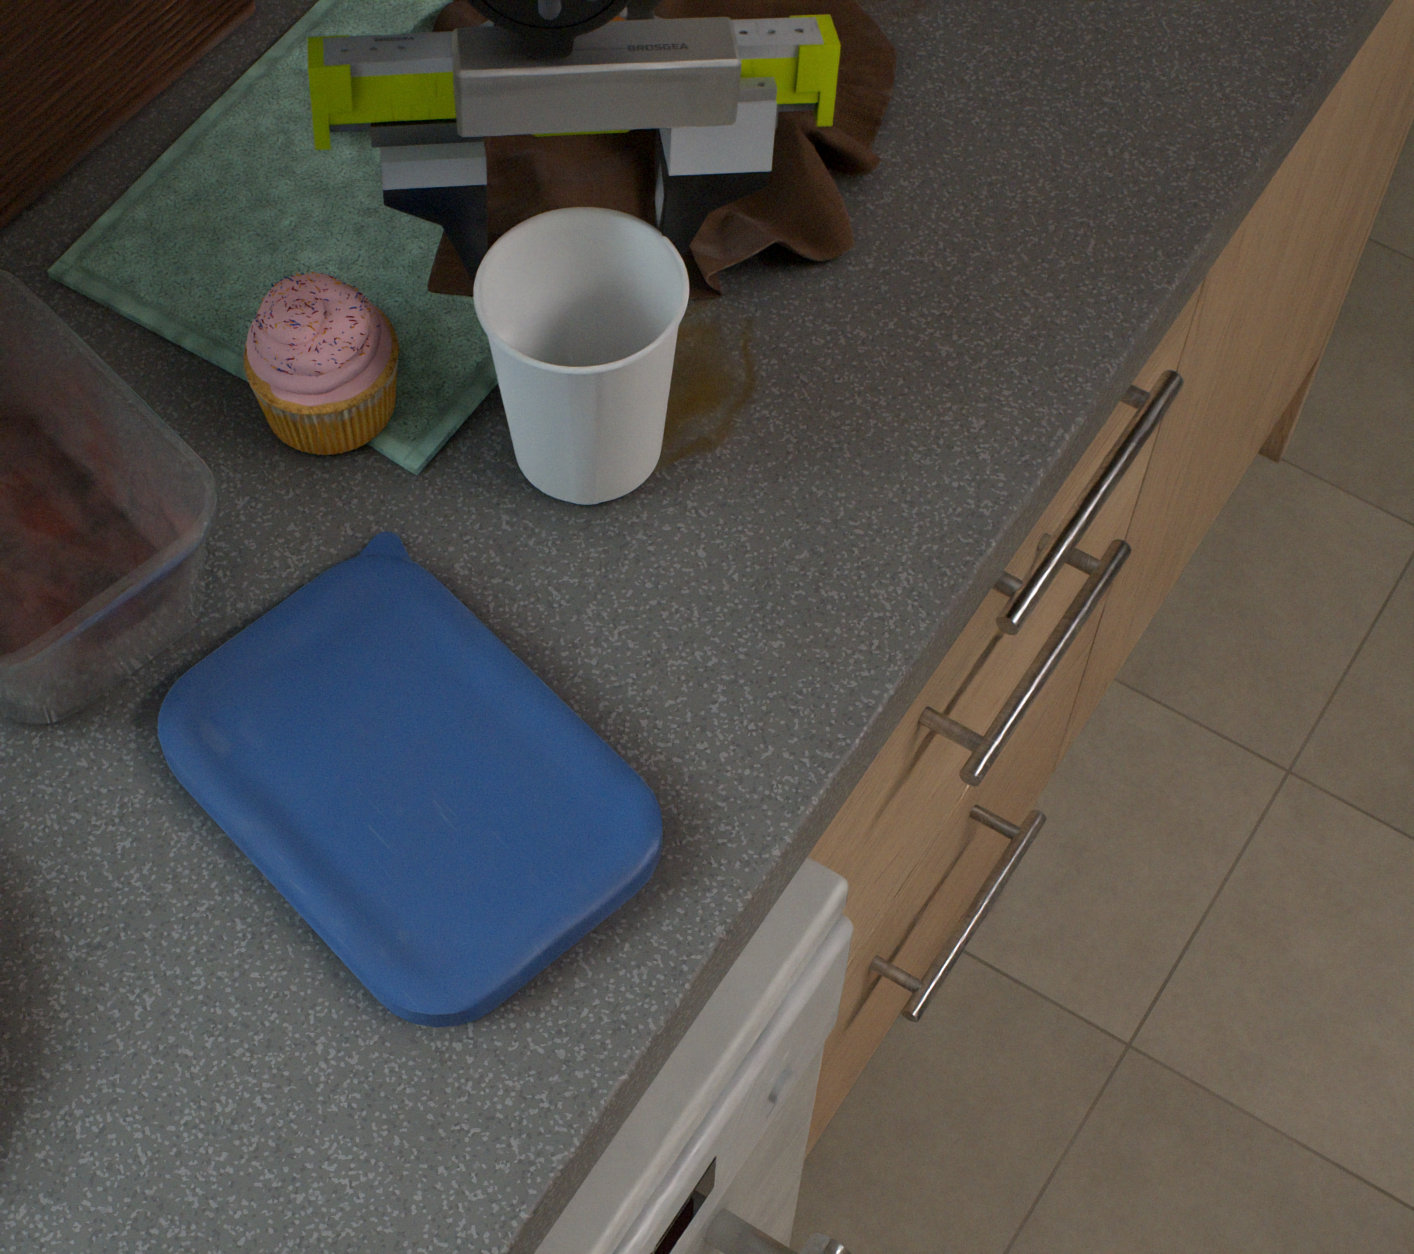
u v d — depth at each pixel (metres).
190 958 0.781
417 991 0.760
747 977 0.839
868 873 1.197
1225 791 1.842
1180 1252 1.669
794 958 0.843
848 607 0.840
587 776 0.797
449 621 0.825
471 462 0.874
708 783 0.807
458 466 0.873
